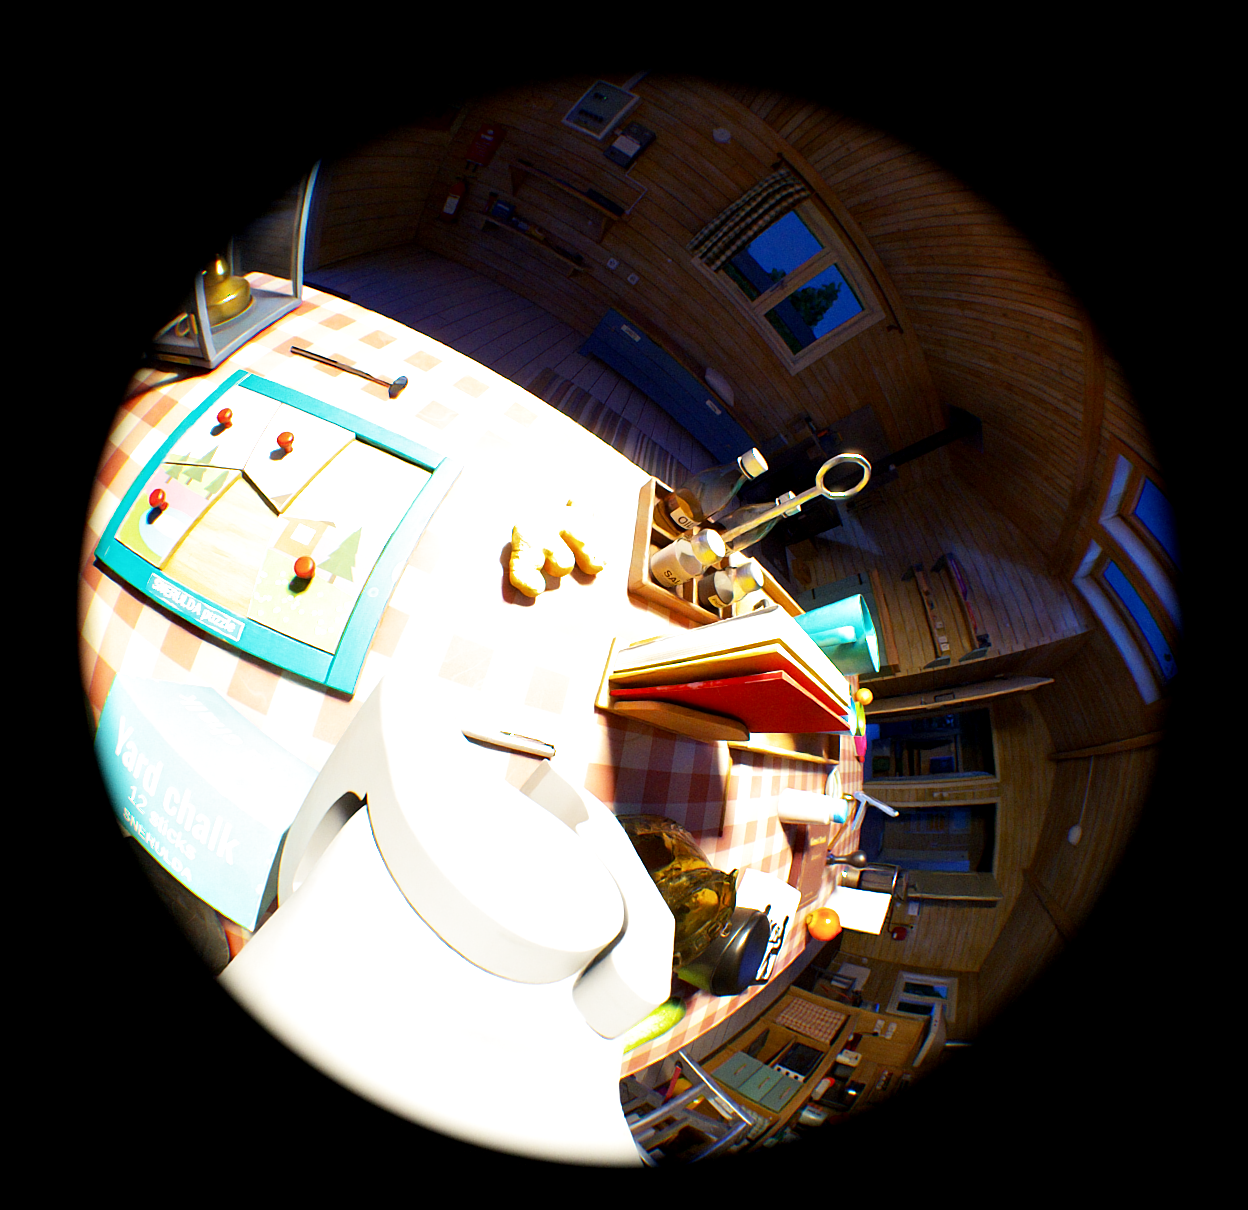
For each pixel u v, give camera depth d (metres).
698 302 1.426
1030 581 1.128
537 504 0.251
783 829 0.397
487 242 1.029
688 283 1.310
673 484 1.823
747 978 0.146
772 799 0.393
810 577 2.965
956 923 1.223
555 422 0.313
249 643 0.094
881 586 2.277
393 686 0.061
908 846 3.807
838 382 1.666
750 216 0.751
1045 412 0.481
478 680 0.198
